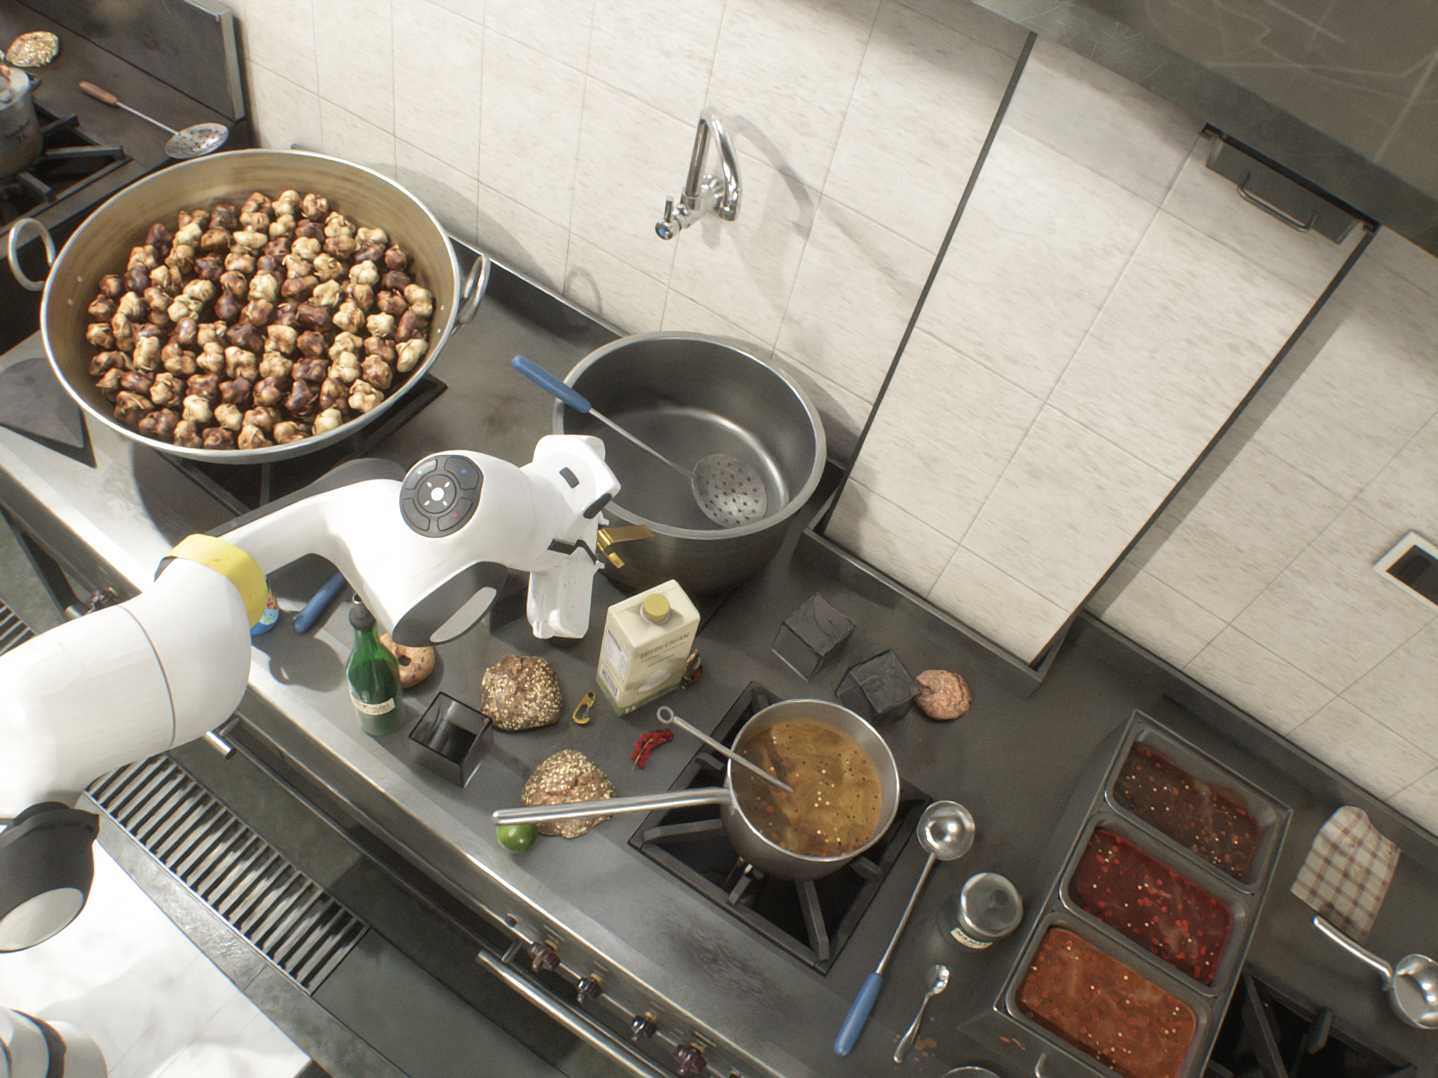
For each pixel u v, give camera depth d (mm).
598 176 1627
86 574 1652
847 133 1339
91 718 640
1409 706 1399
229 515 1538
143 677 667
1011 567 1471
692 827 1359
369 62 1731
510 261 1878
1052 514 1367
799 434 1599
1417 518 1218
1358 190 842
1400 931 1463
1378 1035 1359
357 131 1871
